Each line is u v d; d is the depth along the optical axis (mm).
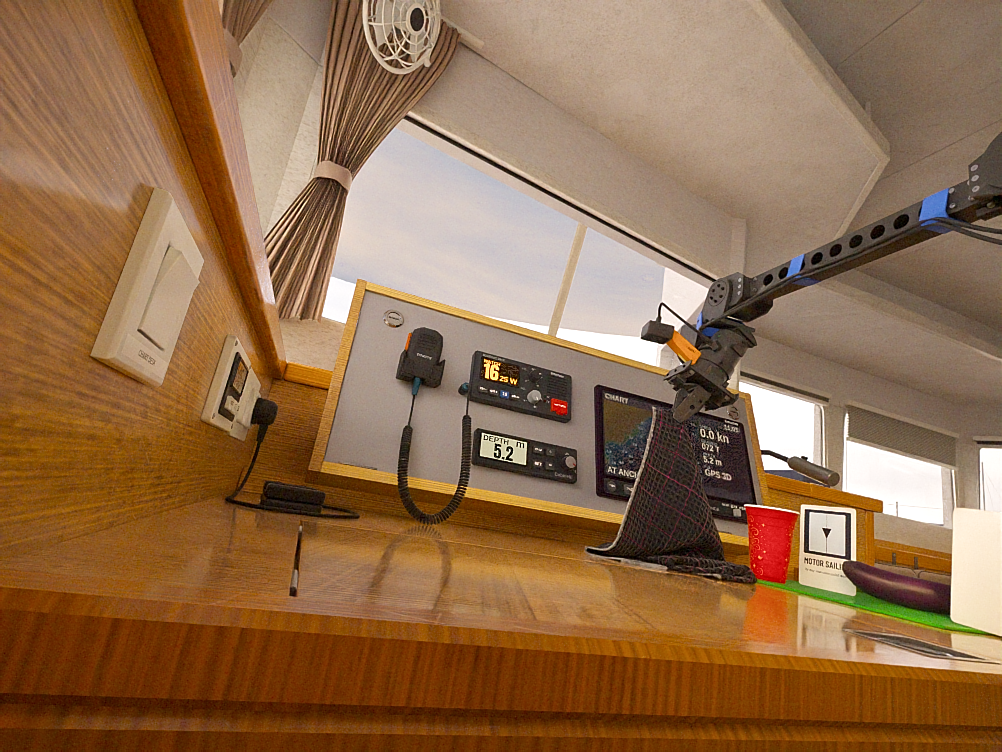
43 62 144
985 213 516
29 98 142
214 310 397
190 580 202
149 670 99
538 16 1126
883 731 166
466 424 844
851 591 782
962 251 1962
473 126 1220
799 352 2709
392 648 115
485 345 988
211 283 369
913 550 2741
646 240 1481
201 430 459
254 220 377
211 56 218
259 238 411
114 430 262
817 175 1452
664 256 1536
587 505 927
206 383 432
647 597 385
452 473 852
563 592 338
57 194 166
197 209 300
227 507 514
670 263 1585
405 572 309
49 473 207
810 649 176
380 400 857
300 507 602
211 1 204
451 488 835
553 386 985
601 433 992
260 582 219
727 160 1454
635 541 729
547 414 953
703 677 143
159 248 238
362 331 898
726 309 808
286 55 983
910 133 1463
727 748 142
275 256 915
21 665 92
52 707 95
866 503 1379
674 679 140
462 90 1217
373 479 793
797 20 1191
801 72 1150
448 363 939
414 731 114
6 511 184
